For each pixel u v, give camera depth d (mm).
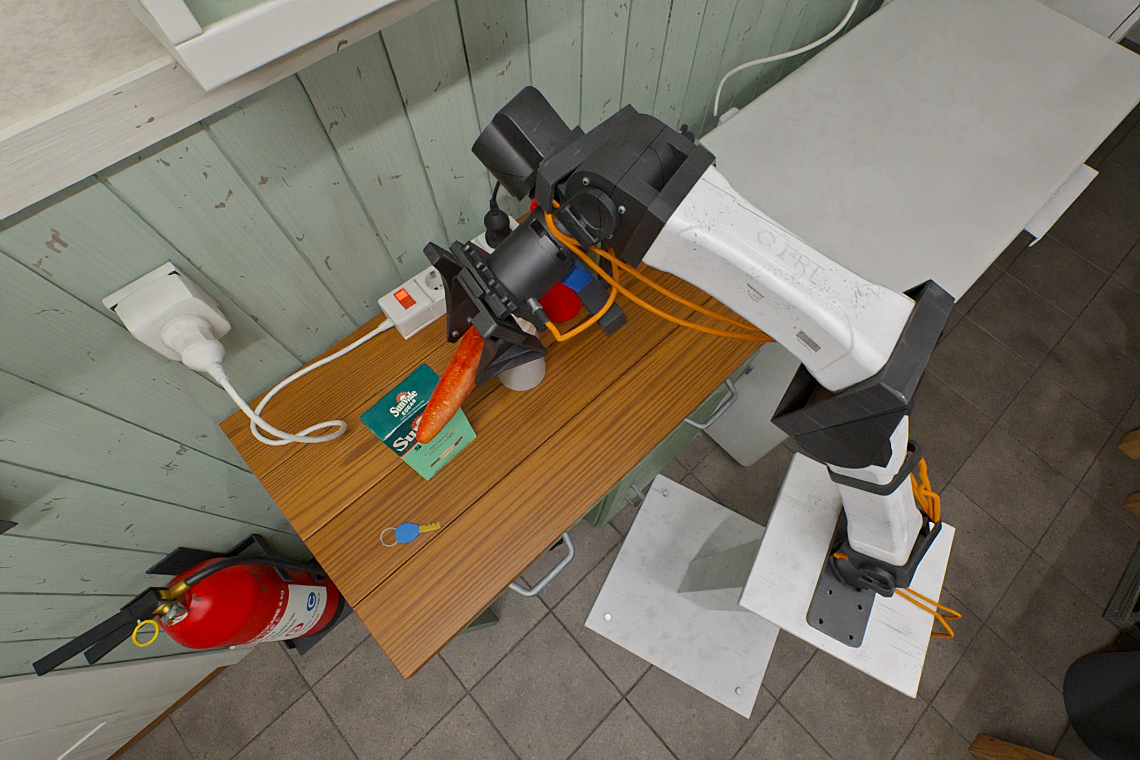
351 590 611
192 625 779
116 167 421
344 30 460
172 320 491
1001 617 1442
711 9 829
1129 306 1863
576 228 354
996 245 858
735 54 978
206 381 639
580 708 1322
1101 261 1937
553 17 622
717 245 319
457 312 478
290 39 350
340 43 466
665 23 774
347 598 608
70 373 513
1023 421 1674
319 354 750
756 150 922
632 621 1393
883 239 855
